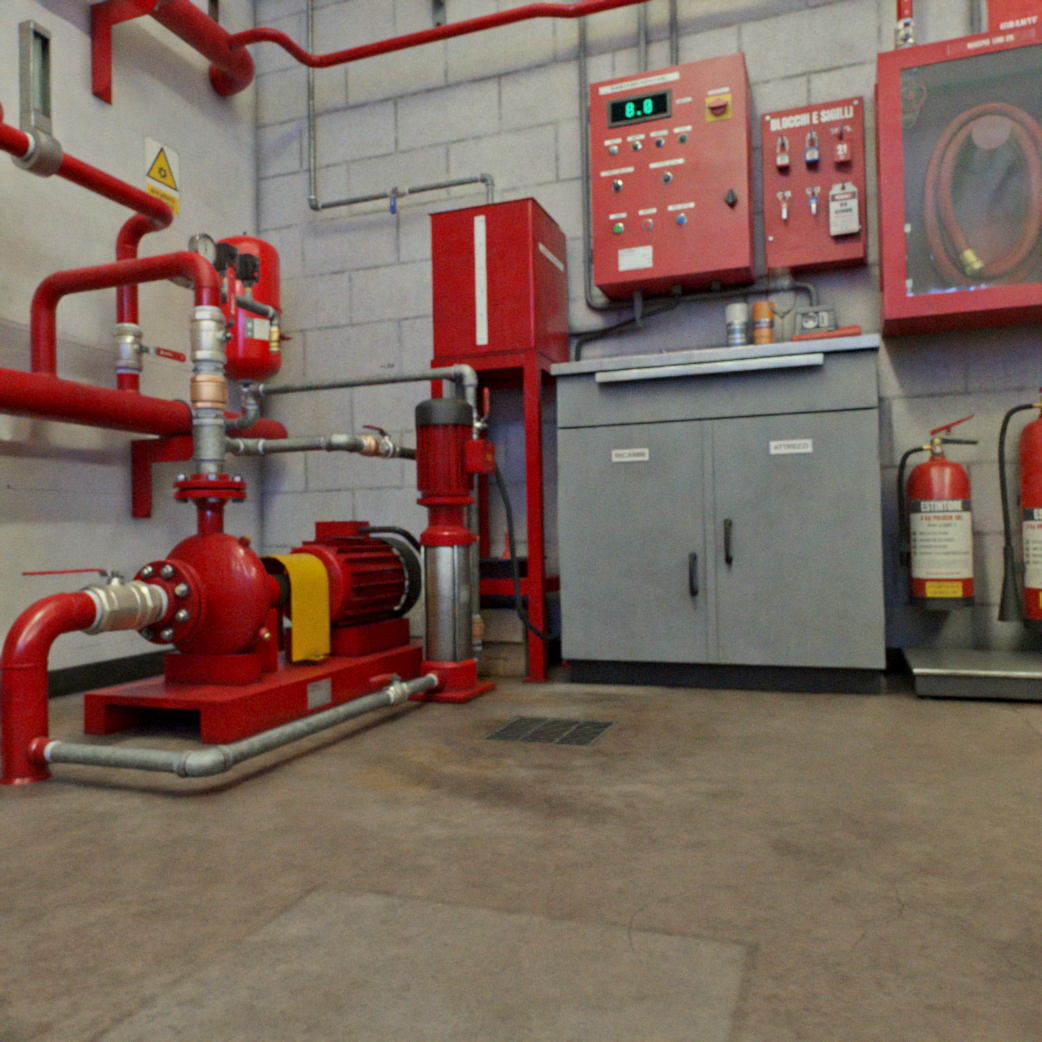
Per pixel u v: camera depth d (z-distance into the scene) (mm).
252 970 849
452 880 1062
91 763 1501
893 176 2327
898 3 2426
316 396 3223
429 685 2185
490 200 2894
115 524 2633
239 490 2077
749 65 2695
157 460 2662
